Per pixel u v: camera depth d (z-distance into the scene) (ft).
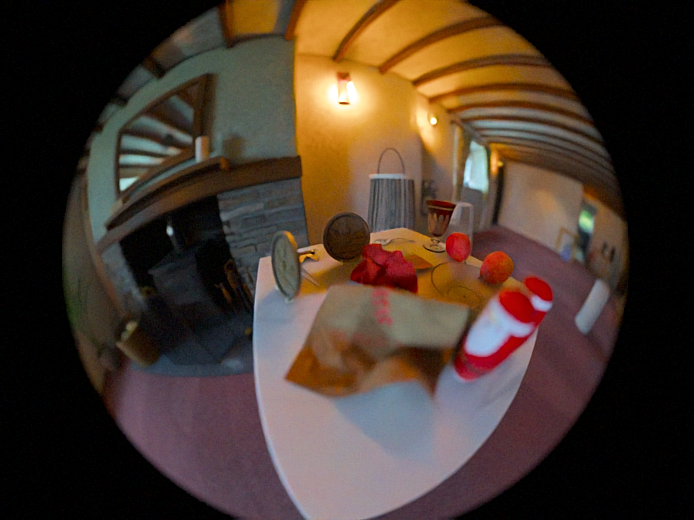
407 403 0.346
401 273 0.806
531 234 8.207
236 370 2.188
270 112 1.891
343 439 0.257
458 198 6.449
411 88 3.021
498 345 0.232
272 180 2.539
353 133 3.336
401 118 3.511
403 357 0.449
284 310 0.782
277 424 0.284
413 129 3.814
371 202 3.133
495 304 0.272
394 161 4.117
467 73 1.417
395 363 0.402
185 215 3.152
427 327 0.449
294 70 1.531
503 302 0.247
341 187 3.911
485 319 0.295
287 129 2.186
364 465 0.169
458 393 0.323
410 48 1.199
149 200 1.339
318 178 3.579
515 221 9.745
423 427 0.255
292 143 2.348
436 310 0.440
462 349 0.360
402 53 1.471
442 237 7.460
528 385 0.926
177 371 1.609
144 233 2.144
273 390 0.398
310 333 0.617
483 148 5.798
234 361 2.362
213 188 2.075
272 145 2.225
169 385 1.197
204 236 3.685
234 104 1.498
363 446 0.231
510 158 6.762
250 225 2.702
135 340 1.093
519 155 5.302
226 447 0.703
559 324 1.442
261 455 0.818
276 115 1.967
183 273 2.338
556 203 4.634
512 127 2.946
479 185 7.817
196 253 2.496
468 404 0.270
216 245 4.013
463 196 6.959
